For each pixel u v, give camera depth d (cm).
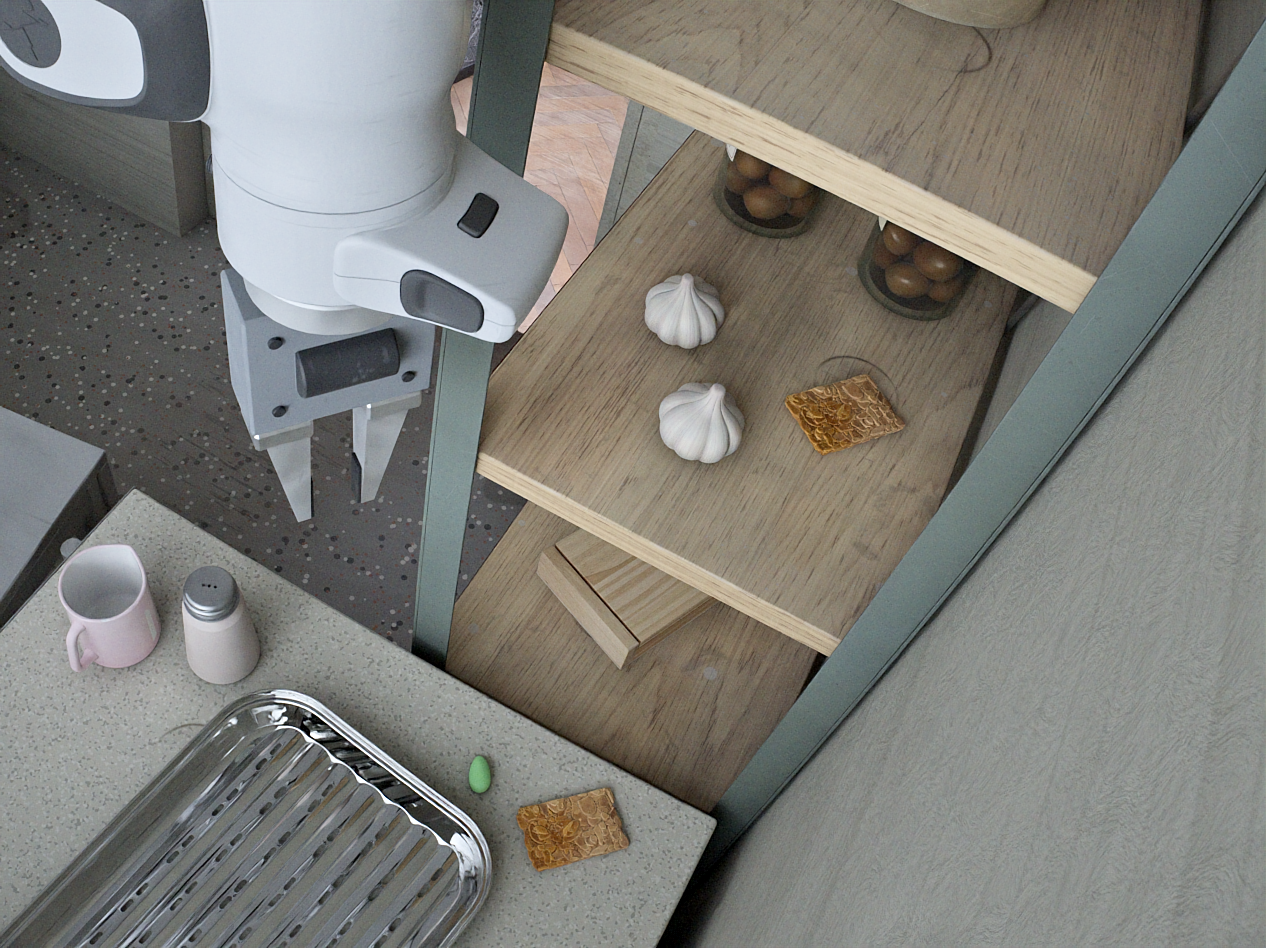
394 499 198.5
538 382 75.6
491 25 48.2
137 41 32.5
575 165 263.0
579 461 72.4
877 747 59.4
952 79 51.0
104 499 112.3
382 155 37.0
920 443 79.0
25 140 228.3
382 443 55.4
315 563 187.7
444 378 66.8
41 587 86.7
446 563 81.6
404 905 77.3
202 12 32.5
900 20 53.5
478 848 79.1
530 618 99.8
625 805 85.8
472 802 83.5
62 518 103.2
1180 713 25.5
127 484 189.1
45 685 81.6
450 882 79.3
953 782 41.8
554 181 258.0
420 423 209.6
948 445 79.5
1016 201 46.0
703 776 93.7
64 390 197.9
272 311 43.2
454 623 98.0
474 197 41.9
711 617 103.4
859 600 70.0
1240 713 22.5
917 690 57.2
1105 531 39.3
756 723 97.7
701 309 78.1
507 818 83.3
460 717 87.6
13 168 229.1
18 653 82.6
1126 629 32.2
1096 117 52.0
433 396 214.0
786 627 69.4
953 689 49.8
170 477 191.8
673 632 101.3
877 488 75.8
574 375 76.6
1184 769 23.8
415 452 205.5
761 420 77.4
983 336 87.3
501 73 49.8
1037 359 72.3
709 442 72.0
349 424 206.3
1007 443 51.2
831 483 75.3
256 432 48.7
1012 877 30.5
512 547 103.8
